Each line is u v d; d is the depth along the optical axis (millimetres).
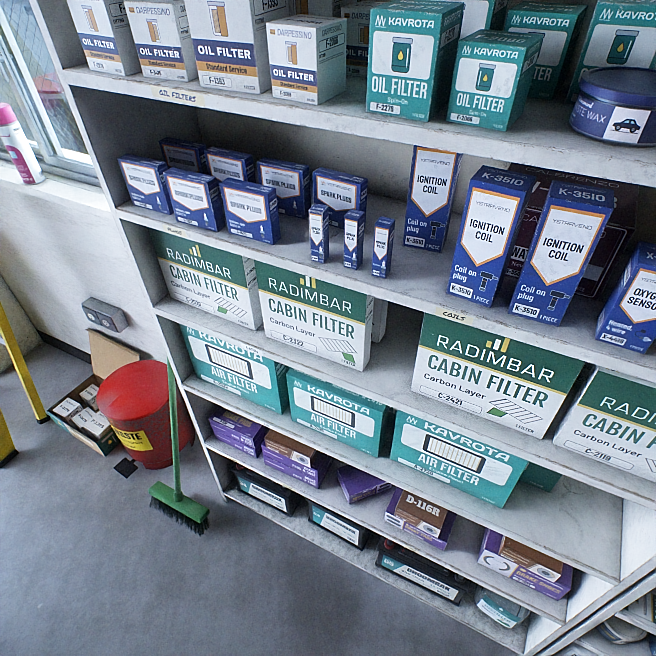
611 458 764
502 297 693
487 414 840
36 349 2517
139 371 1855
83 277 1835
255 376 1157
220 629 1525
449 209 724
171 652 1479
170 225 864
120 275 1683
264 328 1040
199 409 1437
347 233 708
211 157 880
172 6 613
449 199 713
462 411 862
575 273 580
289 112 595
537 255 587
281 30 555
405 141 546
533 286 618
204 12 586
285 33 555
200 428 1478
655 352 604
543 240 571
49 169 1518
